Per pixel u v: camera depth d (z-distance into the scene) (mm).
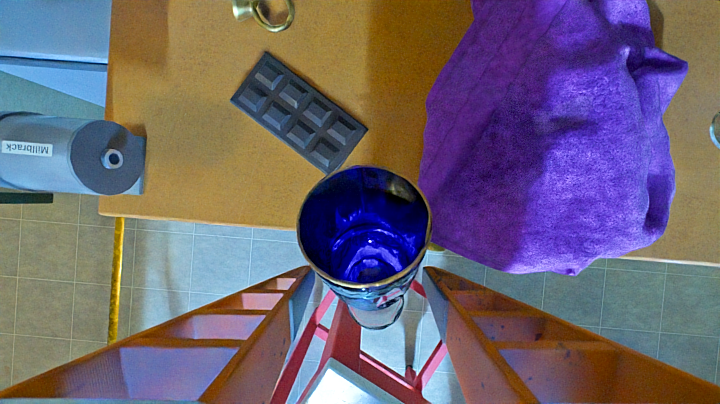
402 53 270
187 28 272
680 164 269
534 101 240
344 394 237
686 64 240
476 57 260
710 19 266
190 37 273
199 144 274
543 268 249
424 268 118
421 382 896
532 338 74
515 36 257
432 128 255
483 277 1023
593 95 222
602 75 217
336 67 271
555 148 229
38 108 712
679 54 267
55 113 750
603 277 1017
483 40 261
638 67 251
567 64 230
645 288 1016
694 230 270
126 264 1038
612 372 58
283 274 108
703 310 1015
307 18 271
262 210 275
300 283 99
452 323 80
